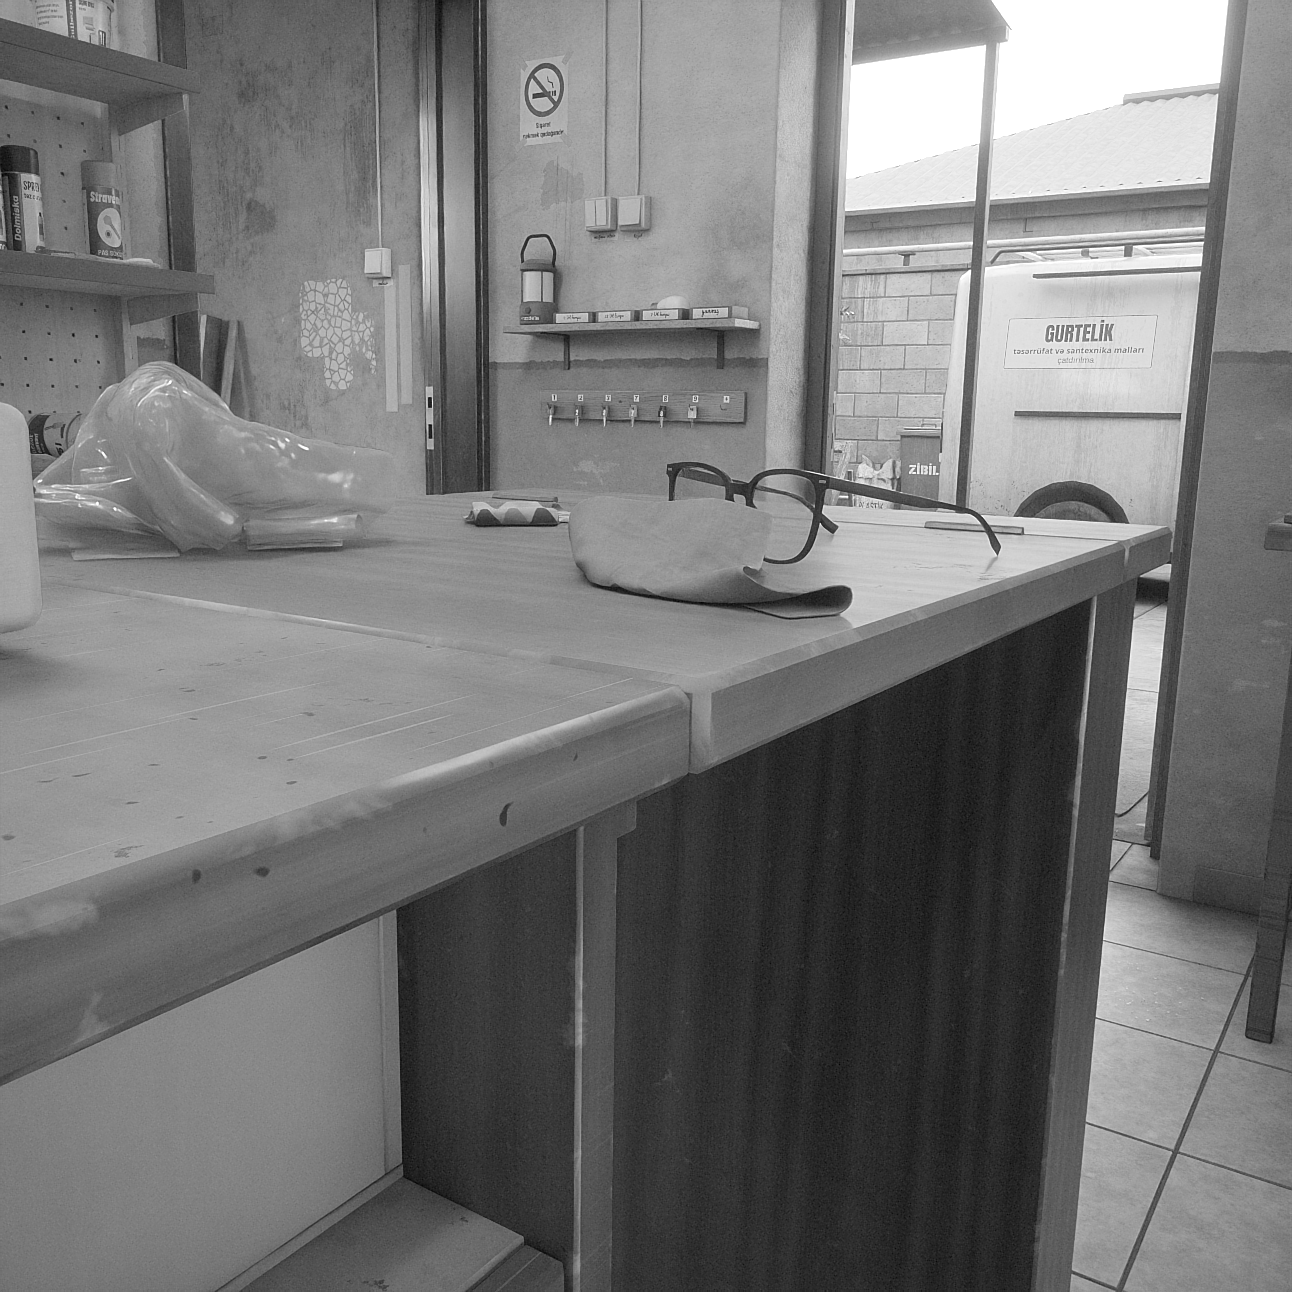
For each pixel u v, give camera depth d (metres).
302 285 3.797
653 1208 1.139
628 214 3.056
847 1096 1.003
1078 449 6.678
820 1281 1.045
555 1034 0.367
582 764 0.312
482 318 3.384
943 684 0.903
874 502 10.109
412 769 0.267
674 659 0.391
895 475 10.094
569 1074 0.366
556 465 3.349
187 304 2.340
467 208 3.338
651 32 2.989
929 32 4.331
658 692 0.346
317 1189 0.377
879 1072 0.982
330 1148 0.379
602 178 3.118
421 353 3.564
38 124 2.281
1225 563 2.448
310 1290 0.361
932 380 10.182
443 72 3.315
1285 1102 1.820
